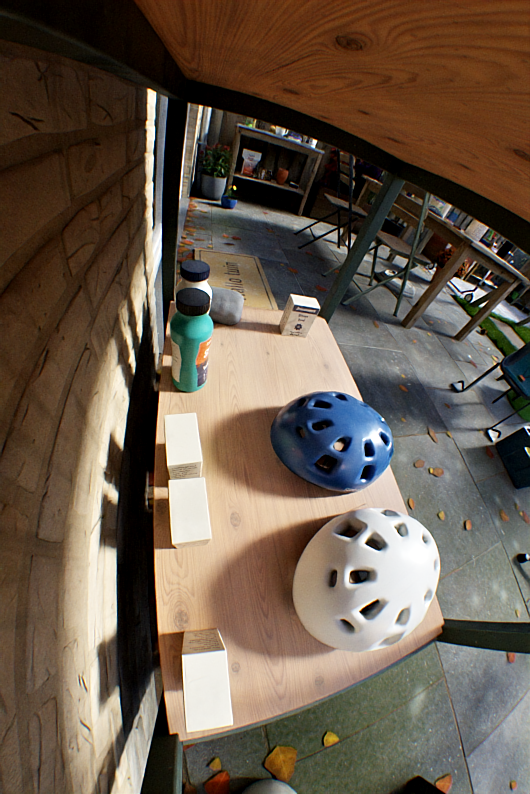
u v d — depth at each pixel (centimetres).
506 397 172.7
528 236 24.6
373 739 42.0
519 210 21.9
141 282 54.4
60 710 11.2
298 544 38.2
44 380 17.1
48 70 8.7
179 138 34.7
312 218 298.5
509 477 117.4
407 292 215.8
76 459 23.4
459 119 9.8
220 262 151.5
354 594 26.3
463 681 54.0
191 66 18.3
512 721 45.9
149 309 67.7
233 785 31.1
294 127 36.5
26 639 10.8
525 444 111.2
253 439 47.2
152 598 52.2
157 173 118.5
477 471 111.9
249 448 45.9
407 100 10.9
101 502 29.7
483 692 52.1
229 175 233.4
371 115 18.5
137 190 37.8
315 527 40.6
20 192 10.6
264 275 156.1
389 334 162.8
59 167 13.9
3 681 7.6
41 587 13.8
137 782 17.3
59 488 18.9
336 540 32.0
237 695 23.8
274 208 279.2
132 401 50.9
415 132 17.3
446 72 6.0
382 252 298.0
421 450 108.5
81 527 23.0
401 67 7.3
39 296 15.4
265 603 31.8
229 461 43.4
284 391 56.4
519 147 8.5
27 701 8.7
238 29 8.1
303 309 61.6
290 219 265.3
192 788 28.8
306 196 266.0
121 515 38.3
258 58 12.3
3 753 5.3
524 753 38.3
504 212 26.9
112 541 31.9
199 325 37.3
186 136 177.5
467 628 30.2
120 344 40.1
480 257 131.2
